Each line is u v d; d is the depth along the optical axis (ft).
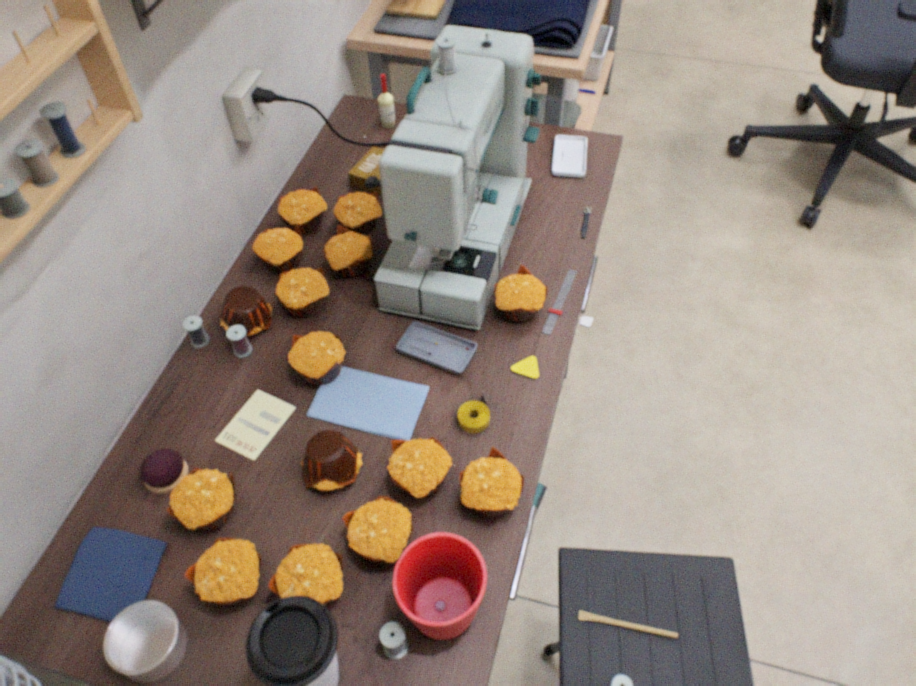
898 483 6.113
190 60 3.726
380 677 2.944
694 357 6.956
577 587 4.099
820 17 7.427
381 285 3.936
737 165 8.643
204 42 3.807
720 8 10.816
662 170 8.623
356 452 3.447
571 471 6.256
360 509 3.218
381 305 4.063
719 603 4.028
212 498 3.250
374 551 3.091
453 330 4.025
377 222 4.567
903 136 8.891
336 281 4.270
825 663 5.272
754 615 5.489
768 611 5.504
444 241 3.620
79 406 3.448
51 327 3.175
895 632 5.390
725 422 6.512
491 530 3.312
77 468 3.522
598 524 5.958
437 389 3.789
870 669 5.241
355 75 5.736
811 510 5.986
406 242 4.084
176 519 3.384
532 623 5.493
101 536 3.328
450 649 3.003
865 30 7.245
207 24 3.801
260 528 3.346
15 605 3.160
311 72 5.017
